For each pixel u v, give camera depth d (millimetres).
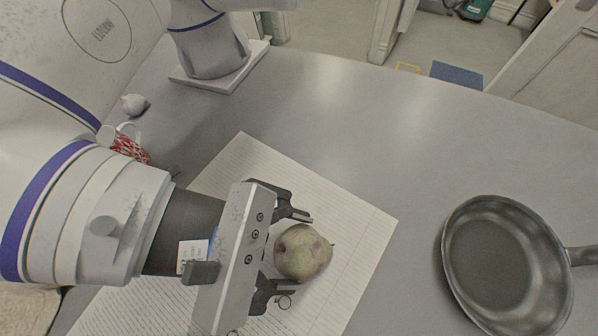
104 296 261
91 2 89
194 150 372
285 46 1861
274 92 431
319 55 485
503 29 1928
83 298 260
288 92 429
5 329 231
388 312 243
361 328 237
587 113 649
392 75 439
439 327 232
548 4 1655
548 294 221
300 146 362
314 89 429
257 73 465
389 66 1651
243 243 106
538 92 697
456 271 255
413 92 412
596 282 234
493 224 279
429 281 256
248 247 110
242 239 106
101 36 99
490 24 1973
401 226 290
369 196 314
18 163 69
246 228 108
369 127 374
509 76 703
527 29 1925
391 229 289
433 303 244
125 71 126
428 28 1927
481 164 329
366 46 1799
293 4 302
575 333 211
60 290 257
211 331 89
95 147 109
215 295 96
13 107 70
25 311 244
